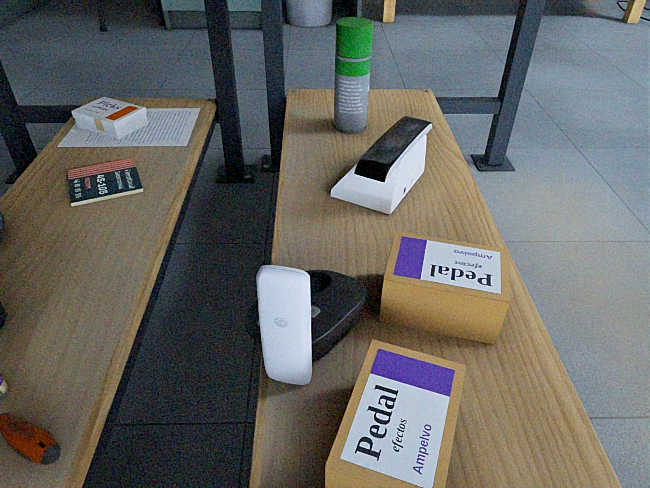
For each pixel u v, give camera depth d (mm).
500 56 1914
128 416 707
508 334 586
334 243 715
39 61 1819
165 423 699
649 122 1473
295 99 1110
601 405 729
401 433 410
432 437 408
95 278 653
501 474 456
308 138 966
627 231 1057
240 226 1056
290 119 1031
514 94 1141
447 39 2072
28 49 1921
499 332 588
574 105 1563
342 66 908
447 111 1169
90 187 811
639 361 791
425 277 557
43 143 1333
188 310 867
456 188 832
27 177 845
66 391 519
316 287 611
